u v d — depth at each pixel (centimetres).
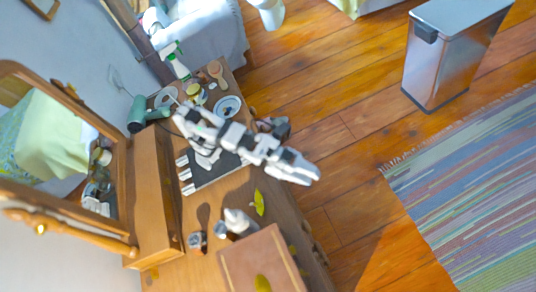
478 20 113.1
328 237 146.4
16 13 69.4
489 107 154.0
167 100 107.5
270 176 74.7
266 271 51.5
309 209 158.5
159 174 76.6
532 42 169.0
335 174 165.2
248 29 280.3
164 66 170.9
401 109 174.2
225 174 76.4
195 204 77.2
